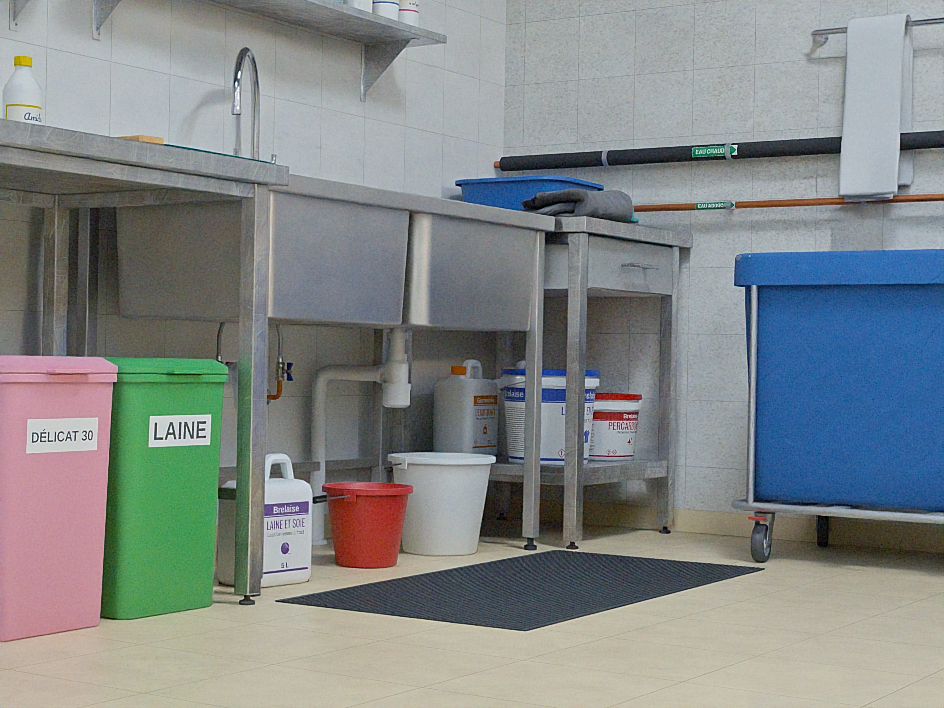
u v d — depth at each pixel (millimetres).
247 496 3378
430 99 5050
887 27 4576
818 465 4220
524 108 5357
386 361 4750
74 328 3857
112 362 3167
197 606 3319
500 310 4317
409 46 4784
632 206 4917
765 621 3308
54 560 2989
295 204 3601
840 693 2595
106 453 3085
